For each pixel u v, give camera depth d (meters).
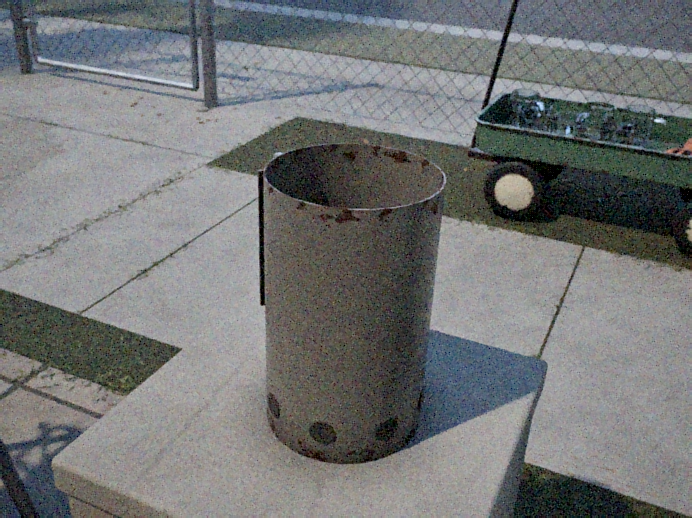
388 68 4.030
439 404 0.800
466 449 0.739
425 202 0.614
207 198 2.349
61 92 3.383
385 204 0.755
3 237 2.056
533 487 1.277
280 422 0.729
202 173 2.541
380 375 0.672
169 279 1.878
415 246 0.626
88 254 1.984
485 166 2.703
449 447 0.740
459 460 0.724
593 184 2.578
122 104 3.246
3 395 1.452
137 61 3.975
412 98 3.500
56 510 1.196
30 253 1.977
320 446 0.708
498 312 1.789
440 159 2.754
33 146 2.725
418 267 0.641
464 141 2.940
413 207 0.606
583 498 1.258
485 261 2.027
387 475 0.703
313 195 0.749
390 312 0.644
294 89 3.571
